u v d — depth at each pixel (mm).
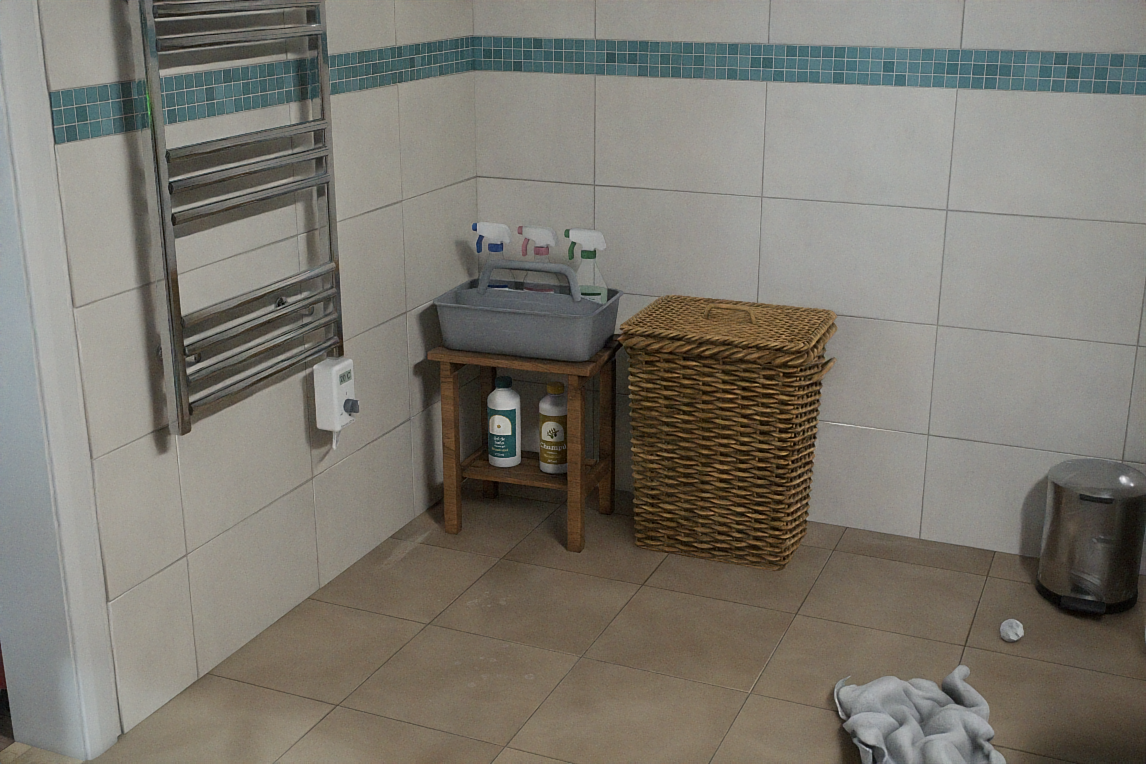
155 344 2309
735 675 2545
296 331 2524
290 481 2735
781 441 3141
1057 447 2941
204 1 2186
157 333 2311
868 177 2940
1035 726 2380
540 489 3412
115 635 2304
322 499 2852
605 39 3091
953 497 3064
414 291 3105
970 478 3036
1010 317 2903
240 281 2505
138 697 2379
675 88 3056
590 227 3234
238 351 2390
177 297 2208
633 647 2647
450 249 3241
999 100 2791
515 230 3315
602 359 2981
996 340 2929
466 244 3313
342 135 2757
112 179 2167
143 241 2251
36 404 2095
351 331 2878
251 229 2516
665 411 2937
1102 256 2796
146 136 2118
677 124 3078
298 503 2771
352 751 2309
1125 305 2804
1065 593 2793
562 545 3095
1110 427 2886
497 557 3037
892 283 2984
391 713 2422
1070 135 2756
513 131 3244
